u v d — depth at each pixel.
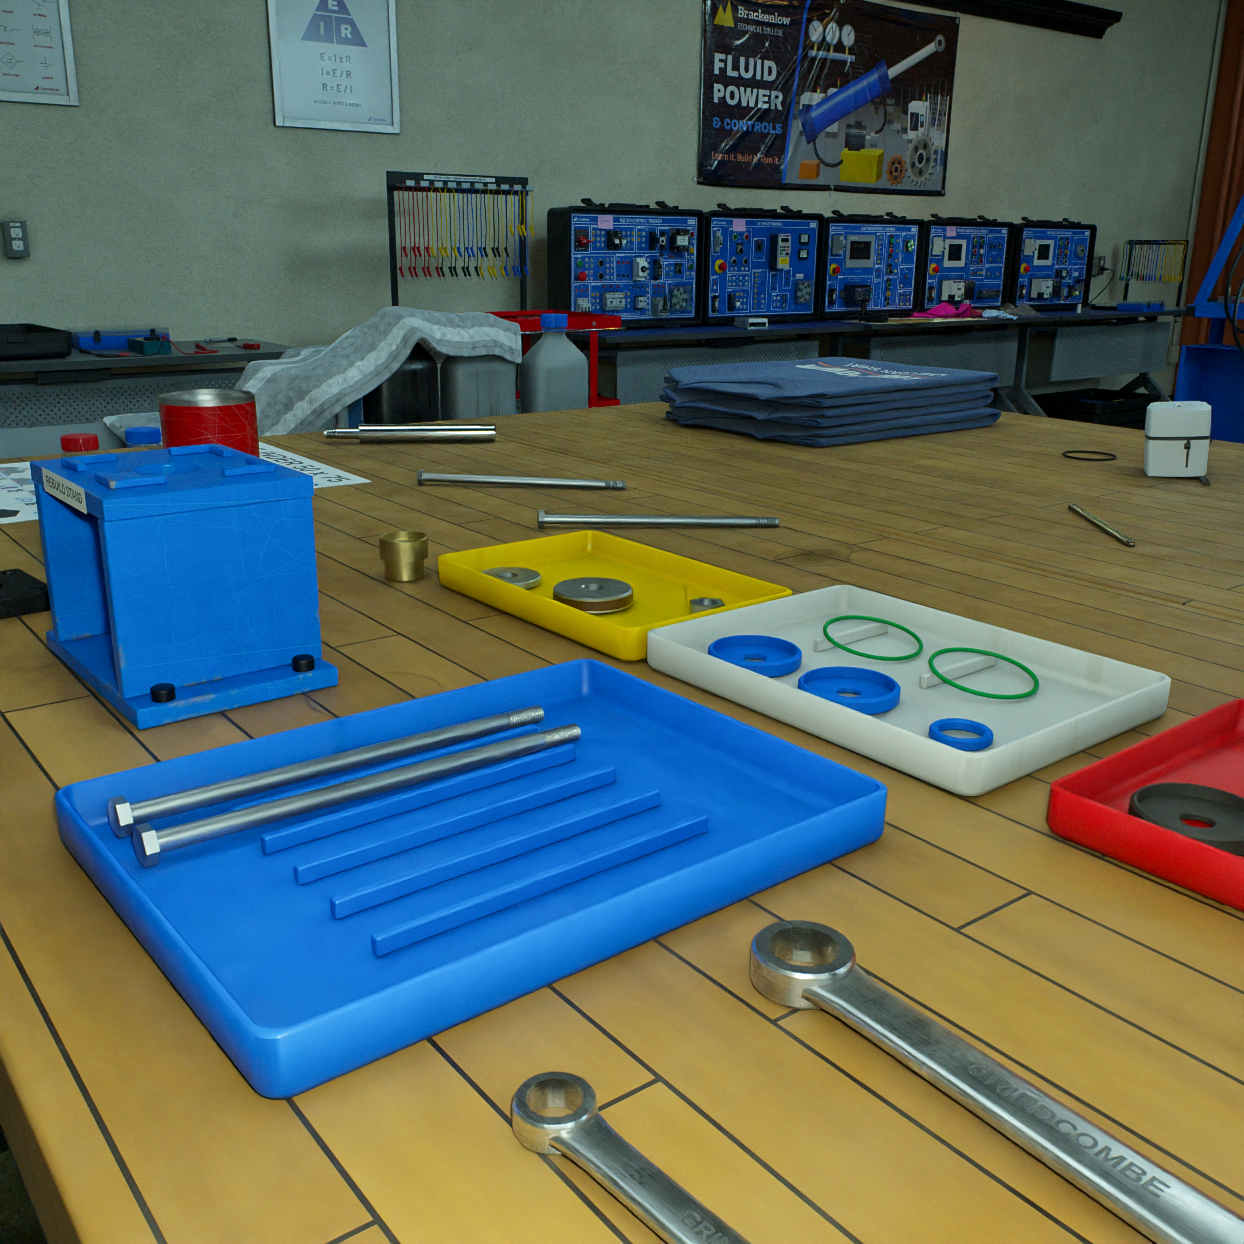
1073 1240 0.279
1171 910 0.418
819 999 0.354
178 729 0.561
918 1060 0.328
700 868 0.399
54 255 4.188
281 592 0.605
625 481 1.112
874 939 0.398
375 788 0.482
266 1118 0.314
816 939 0.381
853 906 0.418
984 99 6.839
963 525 0.988
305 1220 0.282
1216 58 8.116
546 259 5.374
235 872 0.430
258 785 0.481
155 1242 0.275
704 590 0.781
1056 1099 0.313
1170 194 8.178
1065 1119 0.305
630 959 0.386
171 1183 0.292
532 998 0.365
